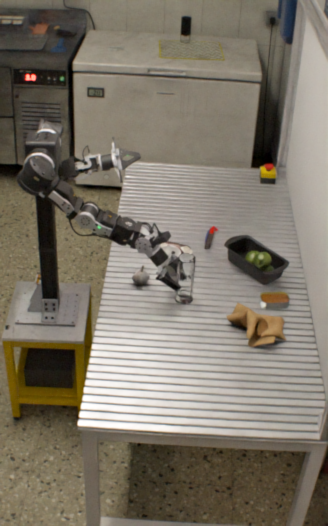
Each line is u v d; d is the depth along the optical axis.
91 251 4.071
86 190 4.629
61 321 2.826
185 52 4.324
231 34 4.714
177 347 2.345
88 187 4.661
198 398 2.160
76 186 4.666
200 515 2.668
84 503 2.689
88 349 3.208
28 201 4.489
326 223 2.348
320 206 2.464
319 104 2.569
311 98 2.739
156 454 2.906
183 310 2.509
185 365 2.276
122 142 4.408
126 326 2.418
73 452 2.893
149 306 2.510
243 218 3.018
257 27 4.675
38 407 3.086
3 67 4.157
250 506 2.710
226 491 2.766
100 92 4.217
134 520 2.386
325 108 2.455
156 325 2.429
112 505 2.688
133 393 2.166
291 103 3.153
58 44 4.296
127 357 2.294
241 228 2.948
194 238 2.872
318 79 2.607
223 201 3.128
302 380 2.240
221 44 4.499
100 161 2.726
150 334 2.390
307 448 2.075
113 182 4.575
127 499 2.715
